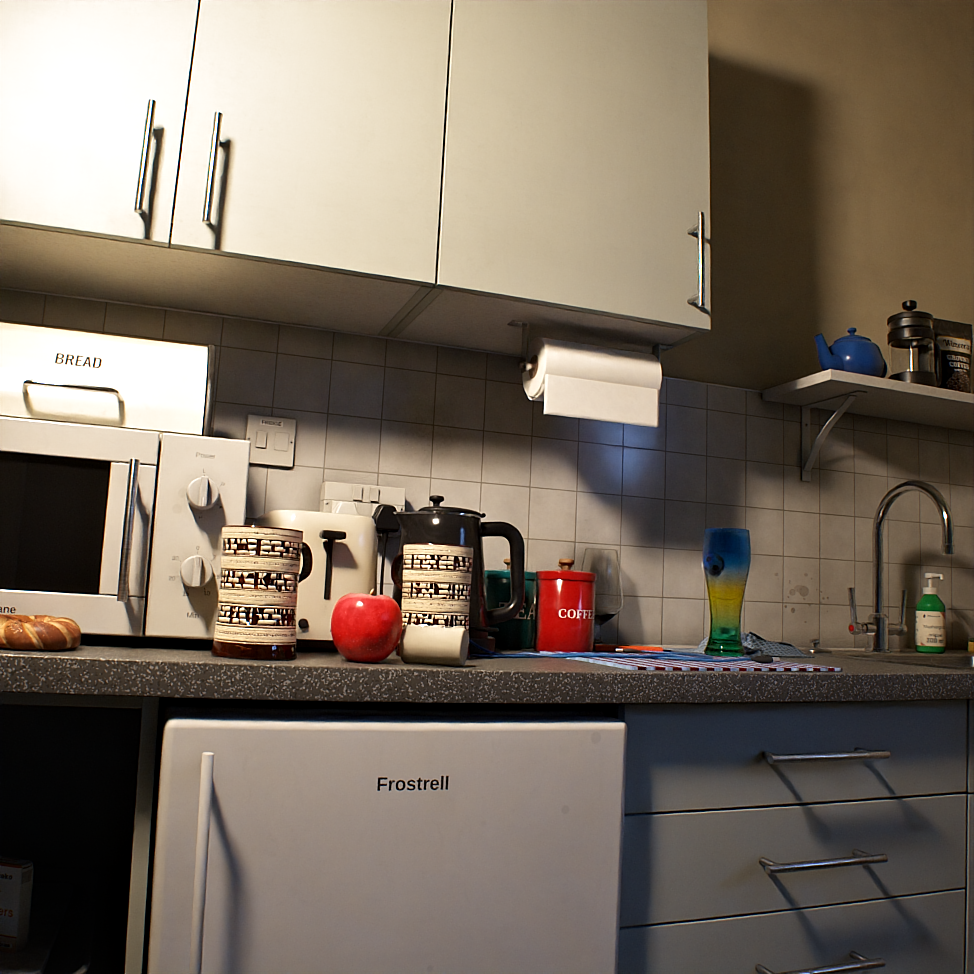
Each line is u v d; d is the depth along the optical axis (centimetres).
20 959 100.2
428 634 107.6
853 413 203.1
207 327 158.3
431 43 144.2
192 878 91.8
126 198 125.6
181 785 92.6
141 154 122.9
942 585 207.1
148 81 128.4
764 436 194.6
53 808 140.4
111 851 142.5
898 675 124.2
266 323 161.8
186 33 131.0
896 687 123.9
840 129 214.2
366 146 138.4
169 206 127.5
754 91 206.6
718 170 200.2
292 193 133.7
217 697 94.4
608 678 109.4
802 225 206.4
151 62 128.8
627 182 153.3
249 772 95.0
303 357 163.3
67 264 136.5
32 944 104.8
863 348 184.6
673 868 113.3
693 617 183.7
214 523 112.7
